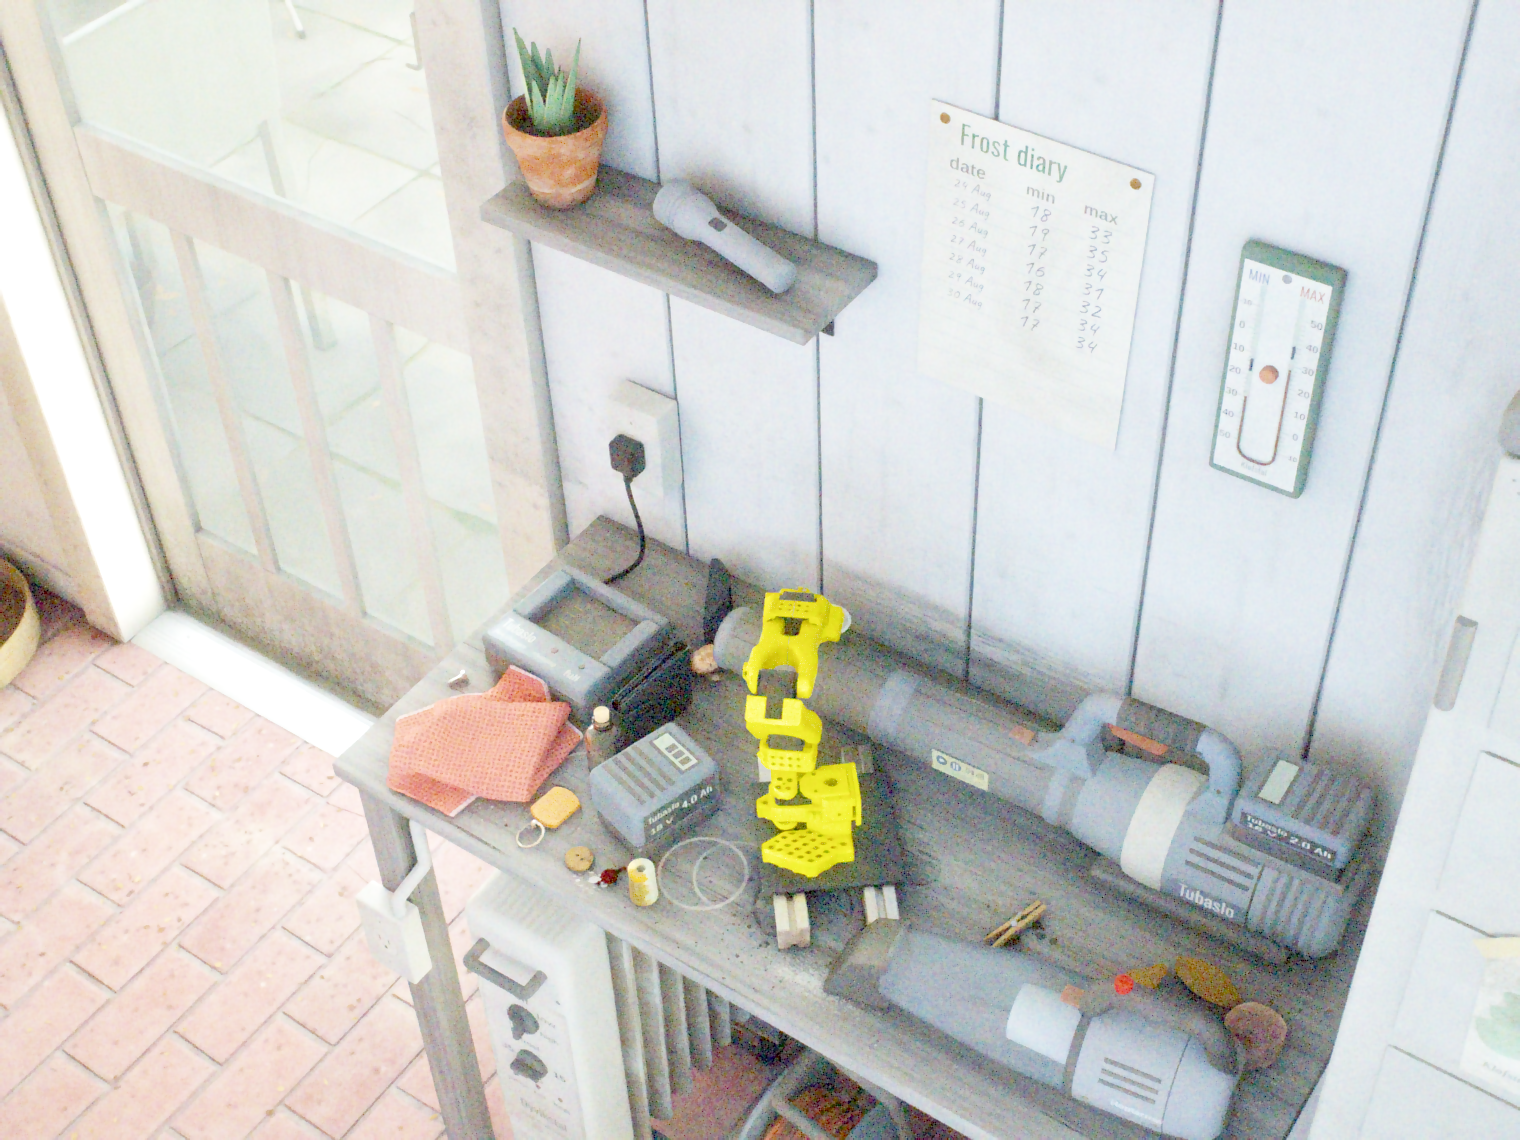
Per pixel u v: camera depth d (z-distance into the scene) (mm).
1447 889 1295
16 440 3240
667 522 2337
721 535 2291
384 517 2925
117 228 2884
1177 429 1803
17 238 2902
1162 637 1971
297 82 2437
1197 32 1555
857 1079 2378
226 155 2616
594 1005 2266
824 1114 2453
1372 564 1764
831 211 1893
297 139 2505
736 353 2091
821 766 1965
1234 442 1752
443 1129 2719
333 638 3205
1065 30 1624
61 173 2850
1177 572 1907
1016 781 1970
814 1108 2461
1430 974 1352
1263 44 1528
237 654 3373
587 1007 2252
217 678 3335
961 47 1694
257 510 3105
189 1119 2745
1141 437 1834
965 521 2038
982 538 2038
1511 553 1116
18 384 3057
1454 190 1507
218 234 2706
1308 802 1802
